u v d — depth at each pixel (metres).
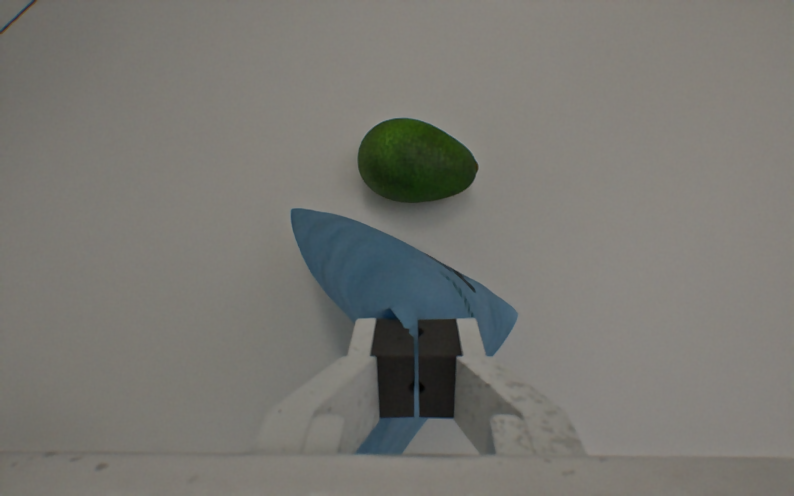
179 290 0.326
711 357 0.317
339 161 0.363
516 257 0.339
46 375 0.304
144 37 0.401
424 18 0.415
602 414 0.303
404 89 0.388
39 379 0.303
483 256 0.339
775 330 0.325
